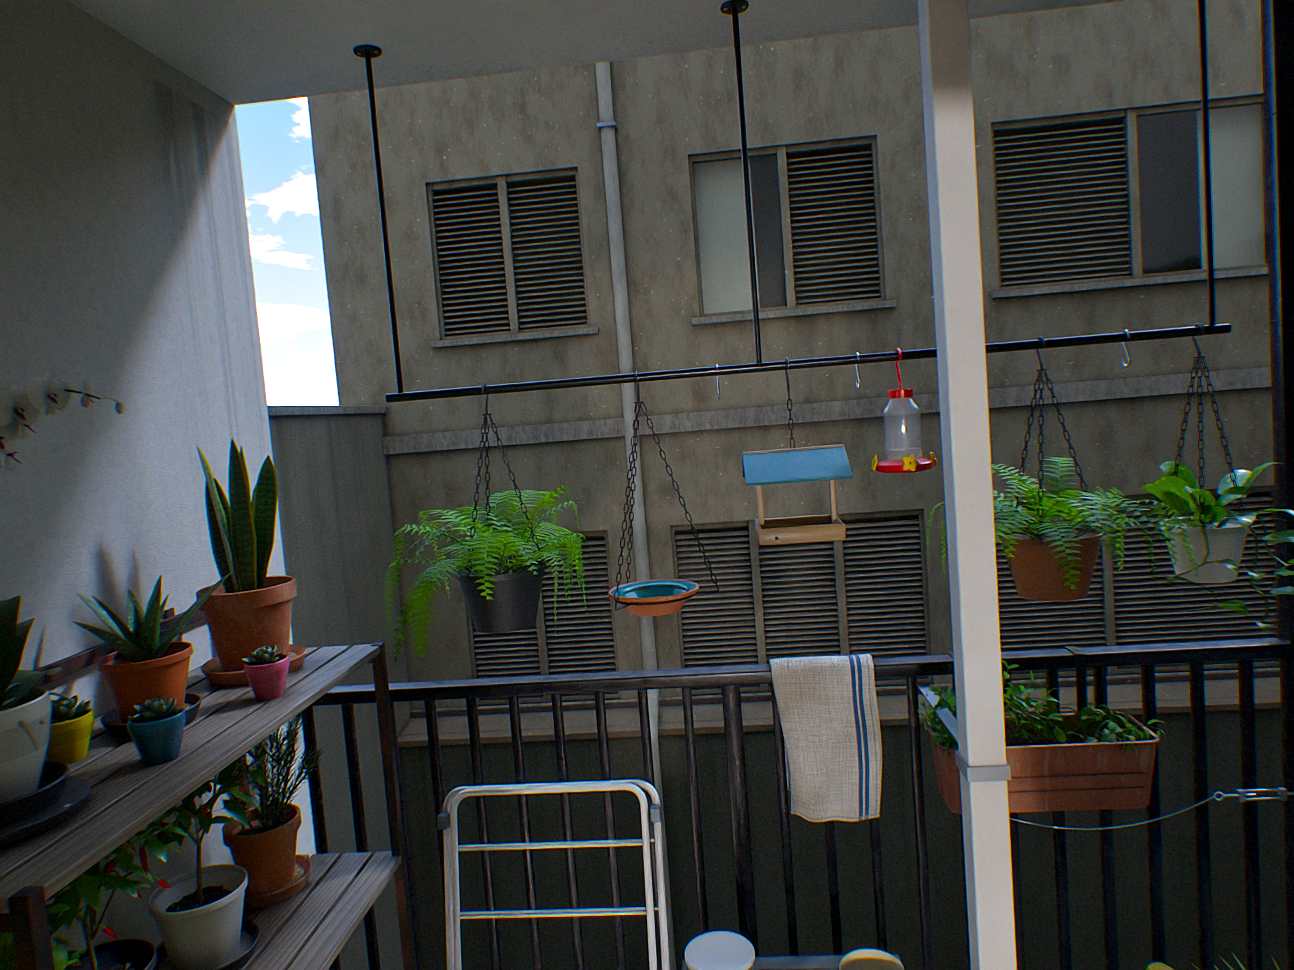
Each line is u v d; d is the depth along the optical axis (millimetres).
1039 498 1668
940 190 1324
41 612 1337
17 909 855
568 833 1931
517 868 5762
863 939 5594
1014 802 1681
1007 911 1400
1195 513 1667
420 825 5799
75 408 1440
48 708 1041
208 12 1570
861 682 1816
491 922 1963
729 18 1762
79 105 1501
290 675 1588
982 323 1334
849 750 1826
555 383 1787
